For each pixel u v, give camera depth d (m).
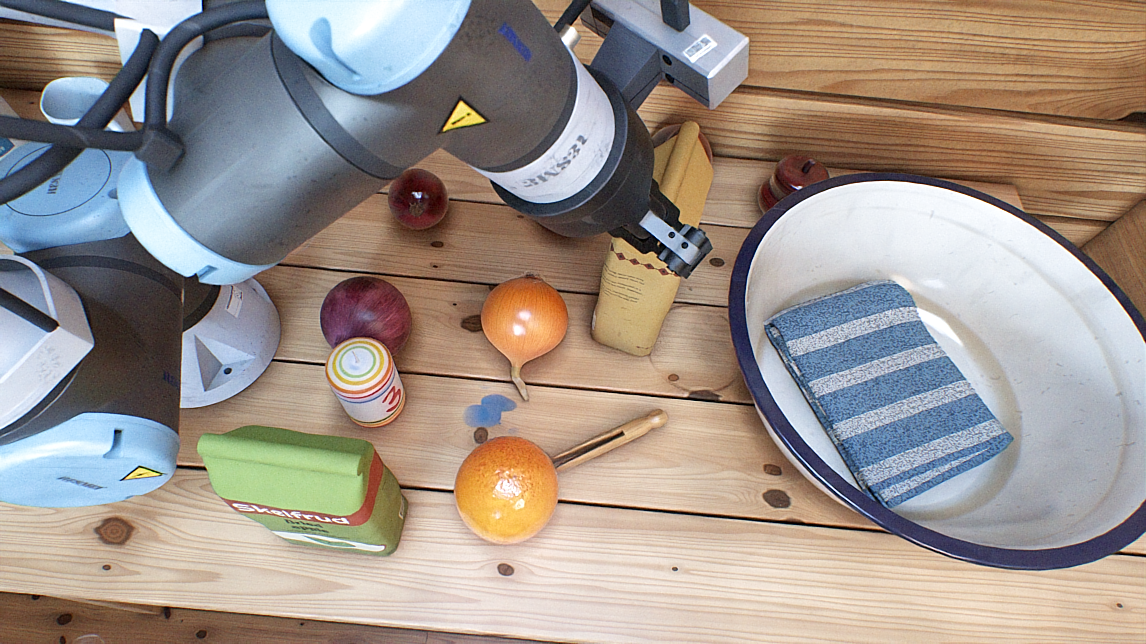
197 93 0.218
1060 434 0.507
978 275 0.568
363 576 0.463
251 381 0.531
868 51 0.577
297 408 0.526
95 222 0.362
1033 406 0.535
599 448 0.508
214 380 0.509
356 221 0.627
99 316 0.327
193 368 0.486
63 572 0.454
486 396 0.539
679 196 0.445
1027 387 0.544
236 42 0.228
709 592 0.470
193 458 0.500
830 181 0.538
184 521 0.476
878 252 0.592
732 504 0.504
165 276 0.392
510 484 0.423
